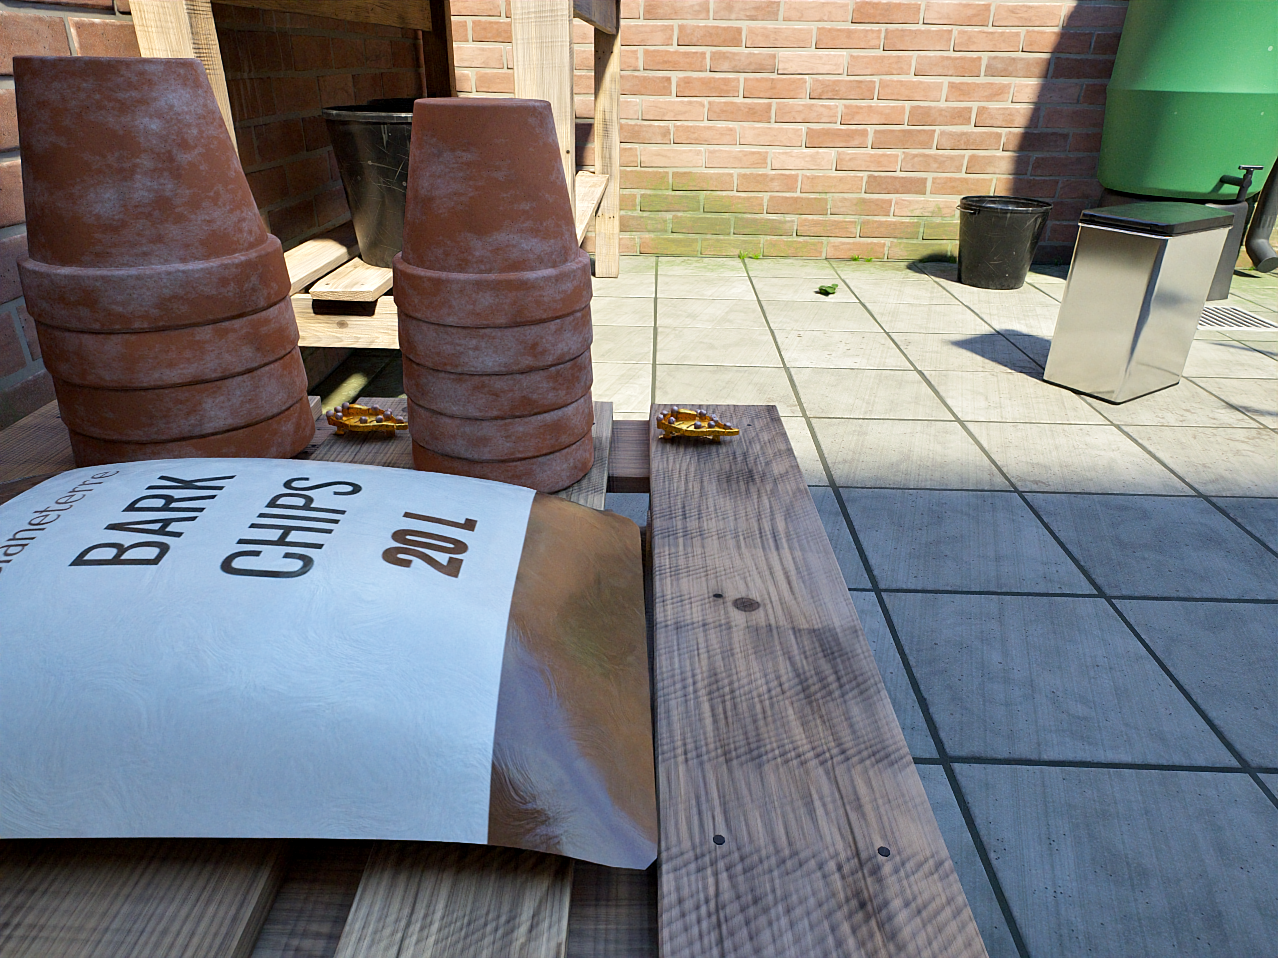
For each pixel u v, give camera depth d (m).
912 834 0.418
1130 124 2.471
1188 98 2.326
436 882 0.389
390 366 1.908
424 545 0.483
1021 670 0.981
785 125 2.840
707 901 0.383
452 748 0.390
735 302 2.476
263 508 0.494
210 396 0.707
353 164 1.296
